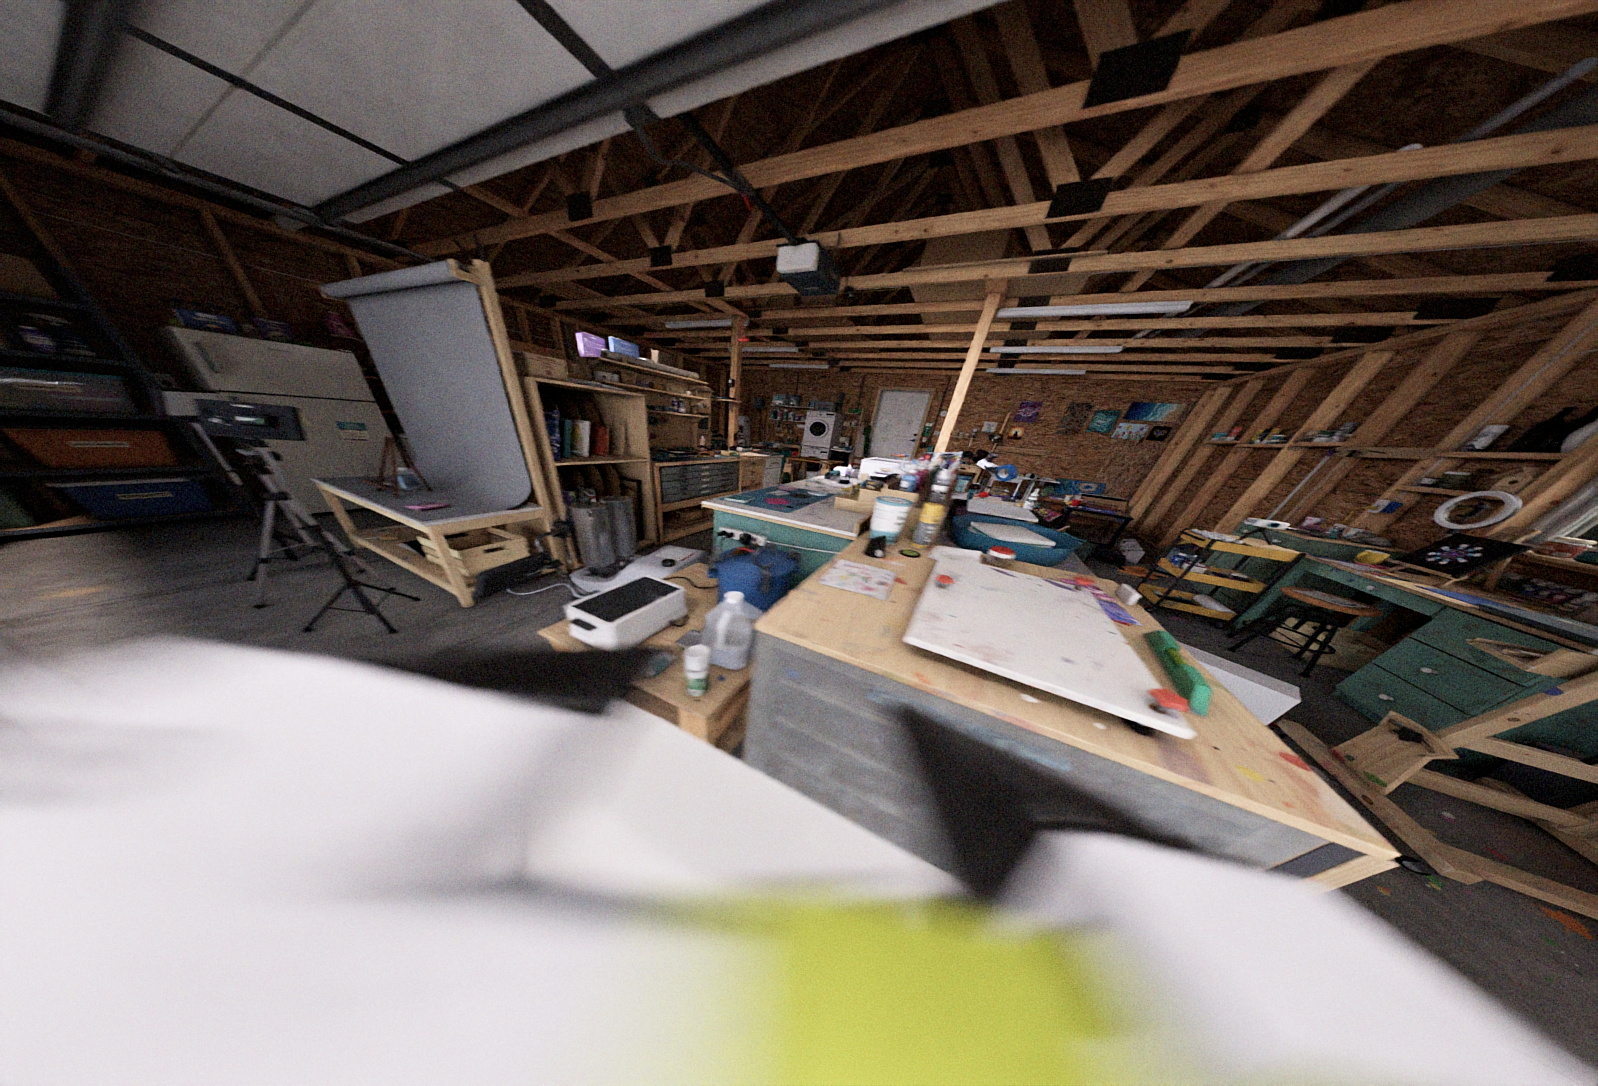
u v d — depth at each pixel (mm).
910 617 596
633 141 2592
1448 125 1597
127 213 2075
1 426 1743
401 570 1966
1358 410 2683
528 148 1212
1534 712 877
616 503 1783
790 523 1301
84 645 1241
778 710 691
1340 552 2098
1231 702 459
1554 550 1486
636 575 1666
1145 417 4805
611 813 326
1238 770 356
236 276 2374
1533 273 1731
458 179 1426
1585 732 1145
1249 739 398
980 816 63
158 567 1764
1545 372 1791
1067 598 657
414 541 2057
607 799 337
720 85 916
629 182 2894
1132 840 52
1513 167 1121
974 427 5776
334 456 2589
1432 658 1377
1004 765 72
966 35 1843
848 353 4903
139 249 2135
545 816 51
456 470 2059
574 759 55
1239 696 1415
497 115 1082
